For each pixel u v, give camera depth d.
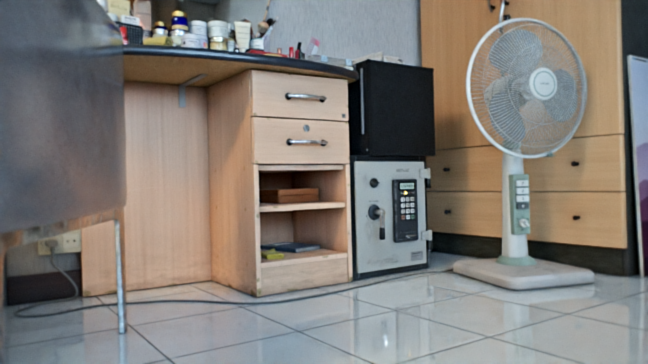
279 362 0.993
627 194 1.730
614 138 1.734
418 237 1.915
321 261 1.694
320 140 1.689
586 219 1.819
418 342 1.093
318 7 2.185
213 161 1.812
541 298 1.457
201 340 1.146
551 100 1.637
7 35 0.602
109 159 1.051
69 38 0.819
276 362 0.993
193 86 1.825
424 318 1.280
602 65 1.762
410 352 1.031
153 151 1.745
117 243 1.204
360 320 1.276
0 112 0.583
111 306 1.494
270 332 1.194
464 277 1.794
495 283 1.627
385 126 1.834
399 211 1.863
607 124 1.752
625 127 1.729
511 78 1.732
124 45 1.361
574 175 1.852
